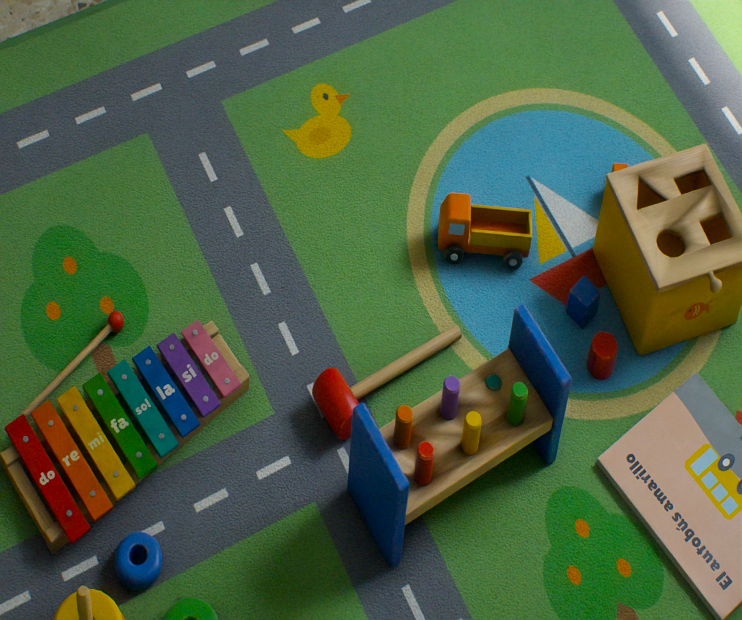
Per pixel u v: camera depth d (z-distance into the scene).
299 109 2.269
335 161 2.226
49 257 2.106
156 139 2.222
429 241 2.167
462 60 2.341
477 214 2.152
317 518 1.939
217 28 2.337
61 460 1.918
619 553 1.945
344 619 1.874
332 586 1.894
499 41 2.366
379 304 2.107
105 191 2.169
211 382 2.026
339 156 2.231
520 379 1.968
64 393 1.966
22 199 2.151
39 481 1.901
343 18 2.366
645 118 2.310
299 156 2.225
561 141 2.276
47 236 2.123
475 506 1.963
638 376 2.080
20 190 2.159
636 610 1.908
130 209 2.156
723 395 2.075
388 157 2.237
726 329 2.129
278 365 2.047
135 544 1.879
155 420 1.956
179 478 1.952
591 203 2.222
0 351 2.026
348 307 2.101
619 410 2.051
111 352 2.038
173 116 2.245
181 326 2.066
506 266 2.147
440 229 2.124
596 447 2.020
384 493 1.851
